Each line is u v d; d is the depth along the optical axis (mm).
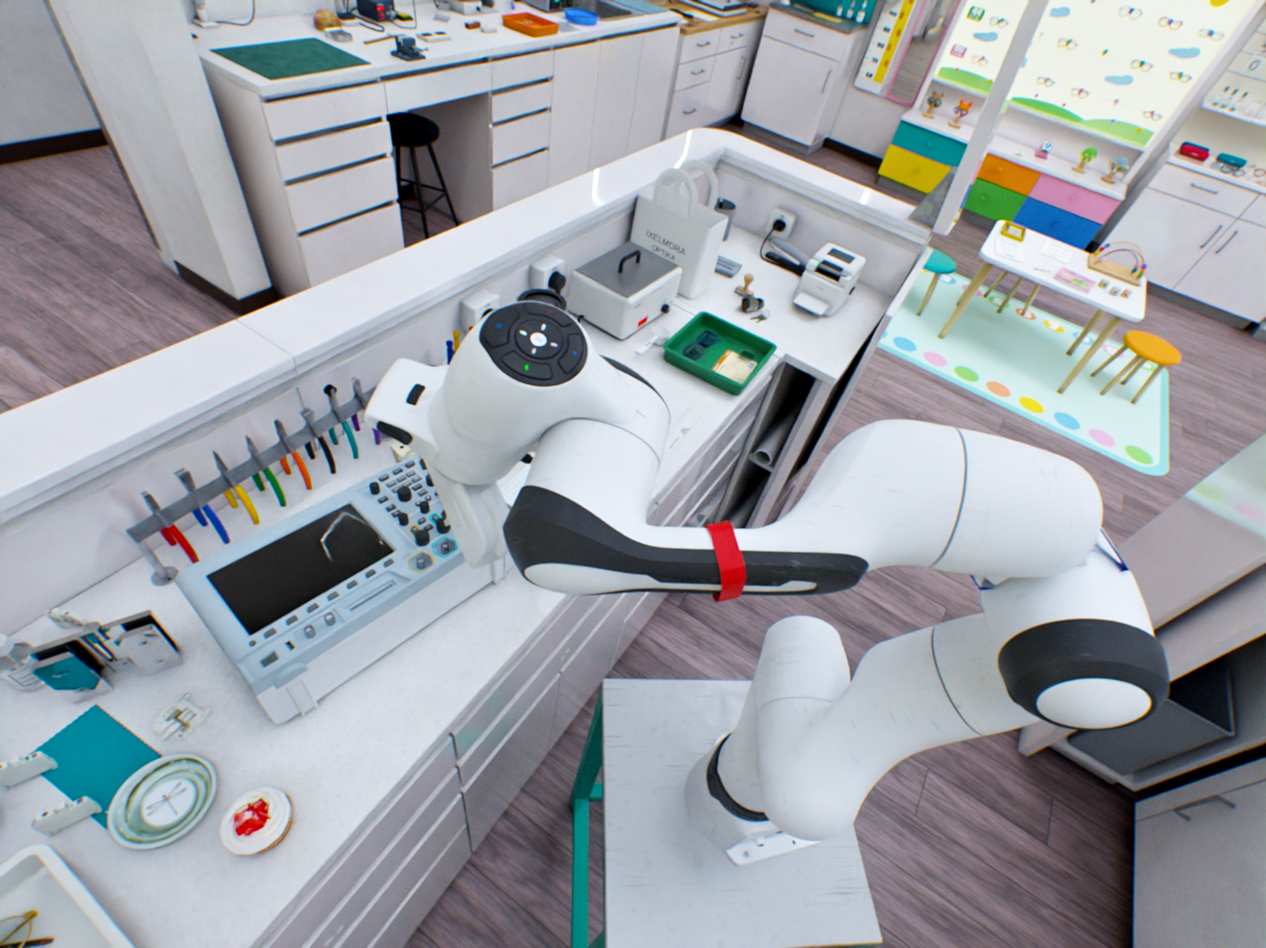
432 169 3349
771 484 1869
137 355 2366
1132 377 3624
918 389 3149
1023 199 4516
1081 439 3108
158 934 639
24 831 675
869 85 4955
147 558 845
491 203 3268
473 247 1215
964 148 4528
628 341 1461
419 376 522
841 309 1740
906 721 607
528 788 1606
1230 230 4045
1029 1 1326
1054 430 3119
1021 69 1440
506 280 1303
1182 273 4290
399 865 960
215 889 669
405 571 819
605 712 1035
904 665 616
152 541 904
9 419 765
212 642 838
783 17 4656
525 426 441
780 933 871
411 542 853
